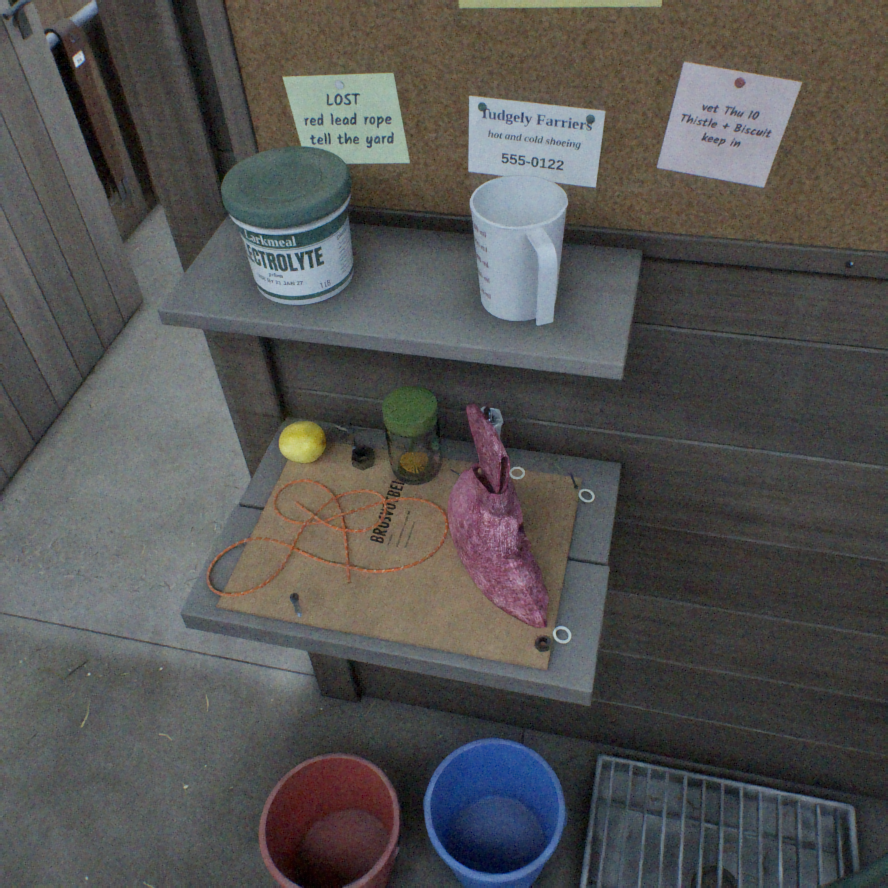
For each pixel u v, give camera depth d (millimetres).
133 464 2510
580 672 1021
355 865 1720
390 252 999
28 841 1790
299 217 853
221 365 1275
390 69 905
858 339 1014
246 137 997
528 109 899
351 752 1886
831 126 841
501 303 889
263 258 901
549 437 1248
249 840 1769
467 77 892
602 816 1761
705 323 1048
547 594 1067
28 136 2385
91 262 2722
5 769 1899
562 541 1148
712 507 1270
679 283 1018
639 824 1746
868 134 838
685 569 1387
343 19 880
